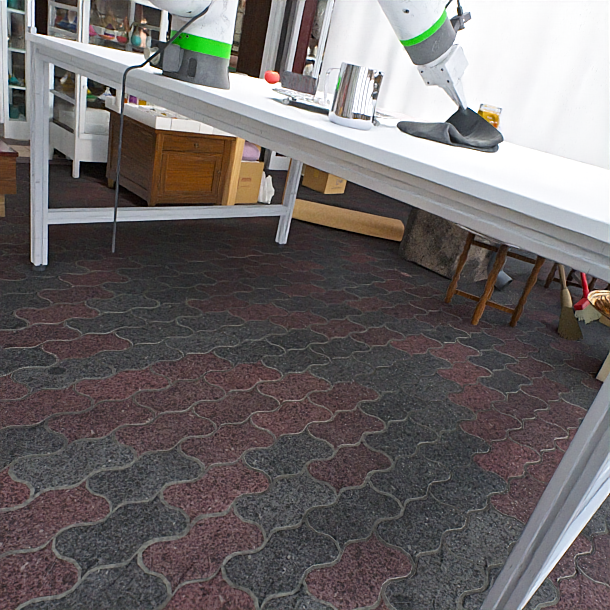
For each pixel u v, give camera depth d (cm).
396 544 114.9
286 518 114.8
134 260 223.9
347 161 86.0
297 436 141.1
